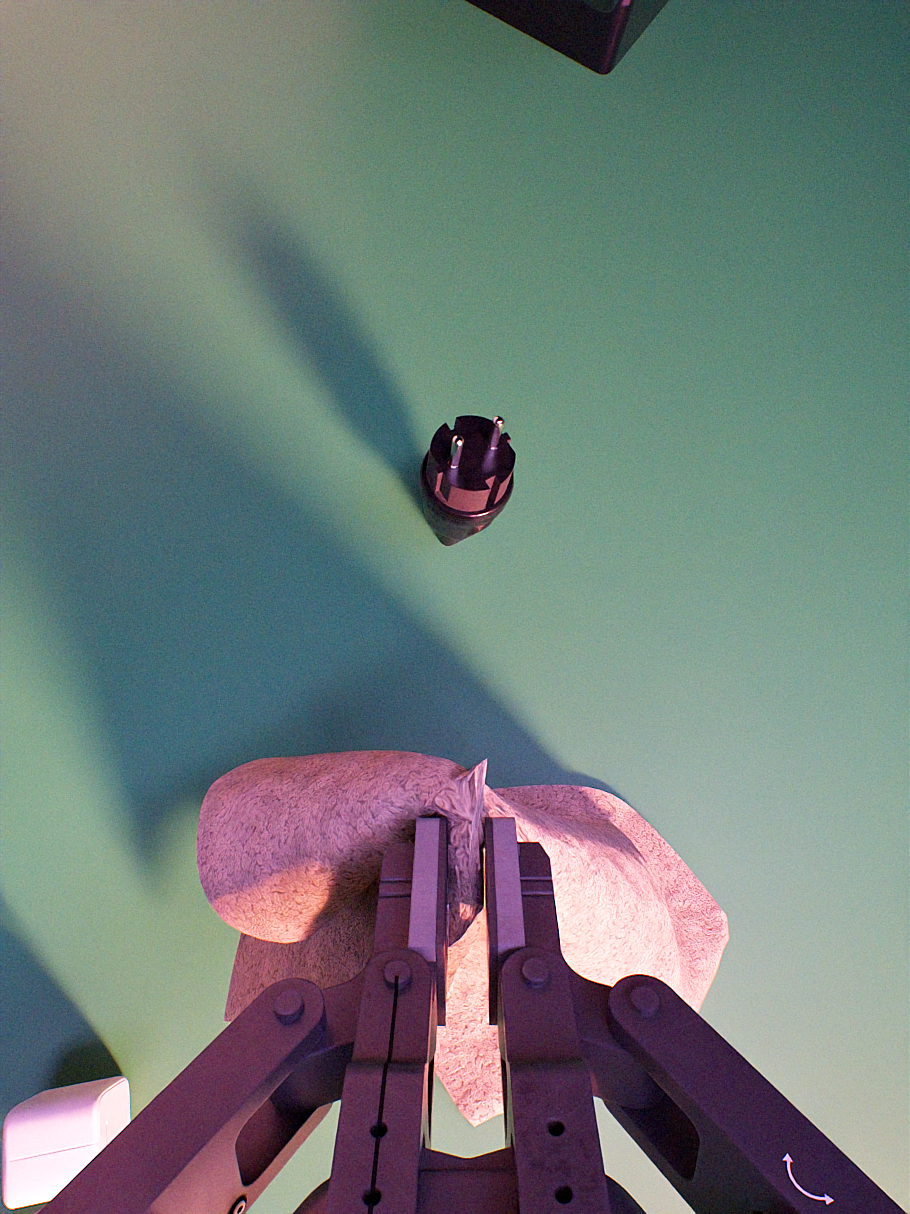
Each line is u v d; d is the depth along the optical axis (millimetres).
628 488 464
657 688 427
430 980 156
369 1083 134
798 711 431
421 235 505
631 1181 352
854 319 523
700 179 547
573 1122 129
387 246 500
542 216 521
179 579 417
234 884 243
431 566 435
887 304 530
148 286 471
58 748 384
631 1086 153
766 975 386
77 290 465
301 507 437
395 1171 123
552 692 420
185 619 410
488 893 175
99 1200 124
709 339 504
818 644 445
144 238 482
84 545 417
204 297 473
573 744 412
